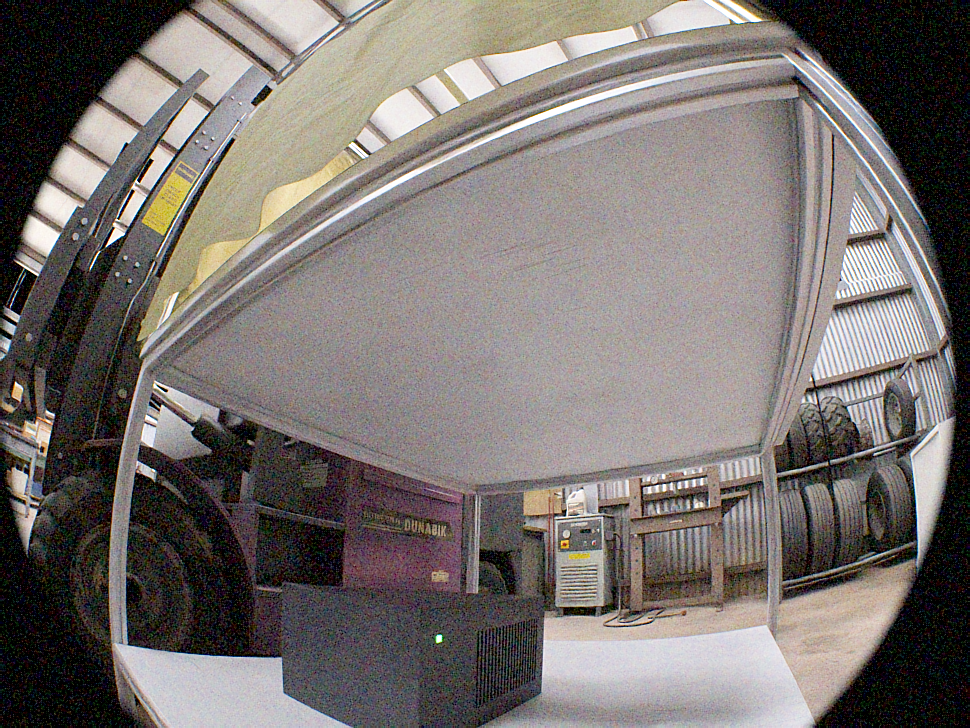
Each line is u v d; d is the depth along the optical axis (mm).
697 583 3370
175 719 273
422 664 417
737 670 556
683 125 260
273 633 919
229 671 528
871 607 1124
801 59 156
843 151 212
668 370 653
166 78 3799
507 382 712
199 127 1188
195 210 775
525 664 606
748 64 172
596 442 1016
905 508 1781
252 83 1416
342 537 1244
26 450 2472
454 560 1670
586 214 367
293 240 384
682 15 2920
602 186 333
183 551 782
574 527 3782
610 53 227
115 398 785
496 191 348
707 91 205
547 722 478
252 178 482
